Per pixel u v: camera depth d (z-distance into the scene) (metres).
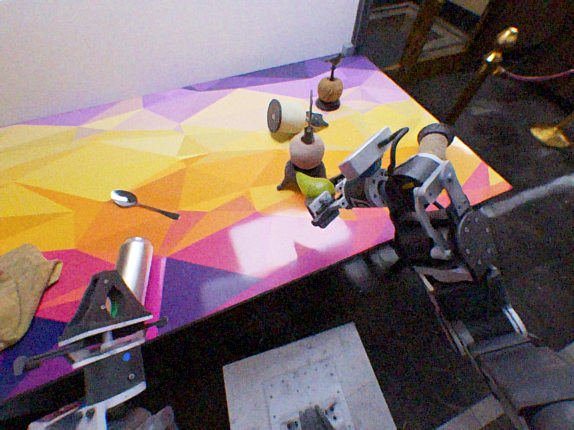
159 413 0.284
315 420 0.546
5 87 0.751
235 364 0.758
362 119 0.850
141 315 0.323
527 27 2.361
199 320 0.520
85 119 0.848
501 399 0.239
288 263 0.573
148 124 0.834
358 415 0.694
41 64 0.741
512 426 1.039
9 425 0.751
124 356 0.279
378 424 0.684
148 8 0.735
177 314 0.513
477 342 0.306
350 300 1.312
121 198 0.657
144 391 1.101
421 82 2.409
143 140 0.793
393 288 1.346
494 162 1.845
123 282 0.331
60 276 0.556
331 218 0.393
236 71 0.983
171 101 0.903
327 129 0.822
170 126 0.829
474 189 0.689
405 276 1.381
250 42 0.918
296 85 0.959
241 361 0.763
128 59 0.815
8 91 0.761
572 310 1.287
